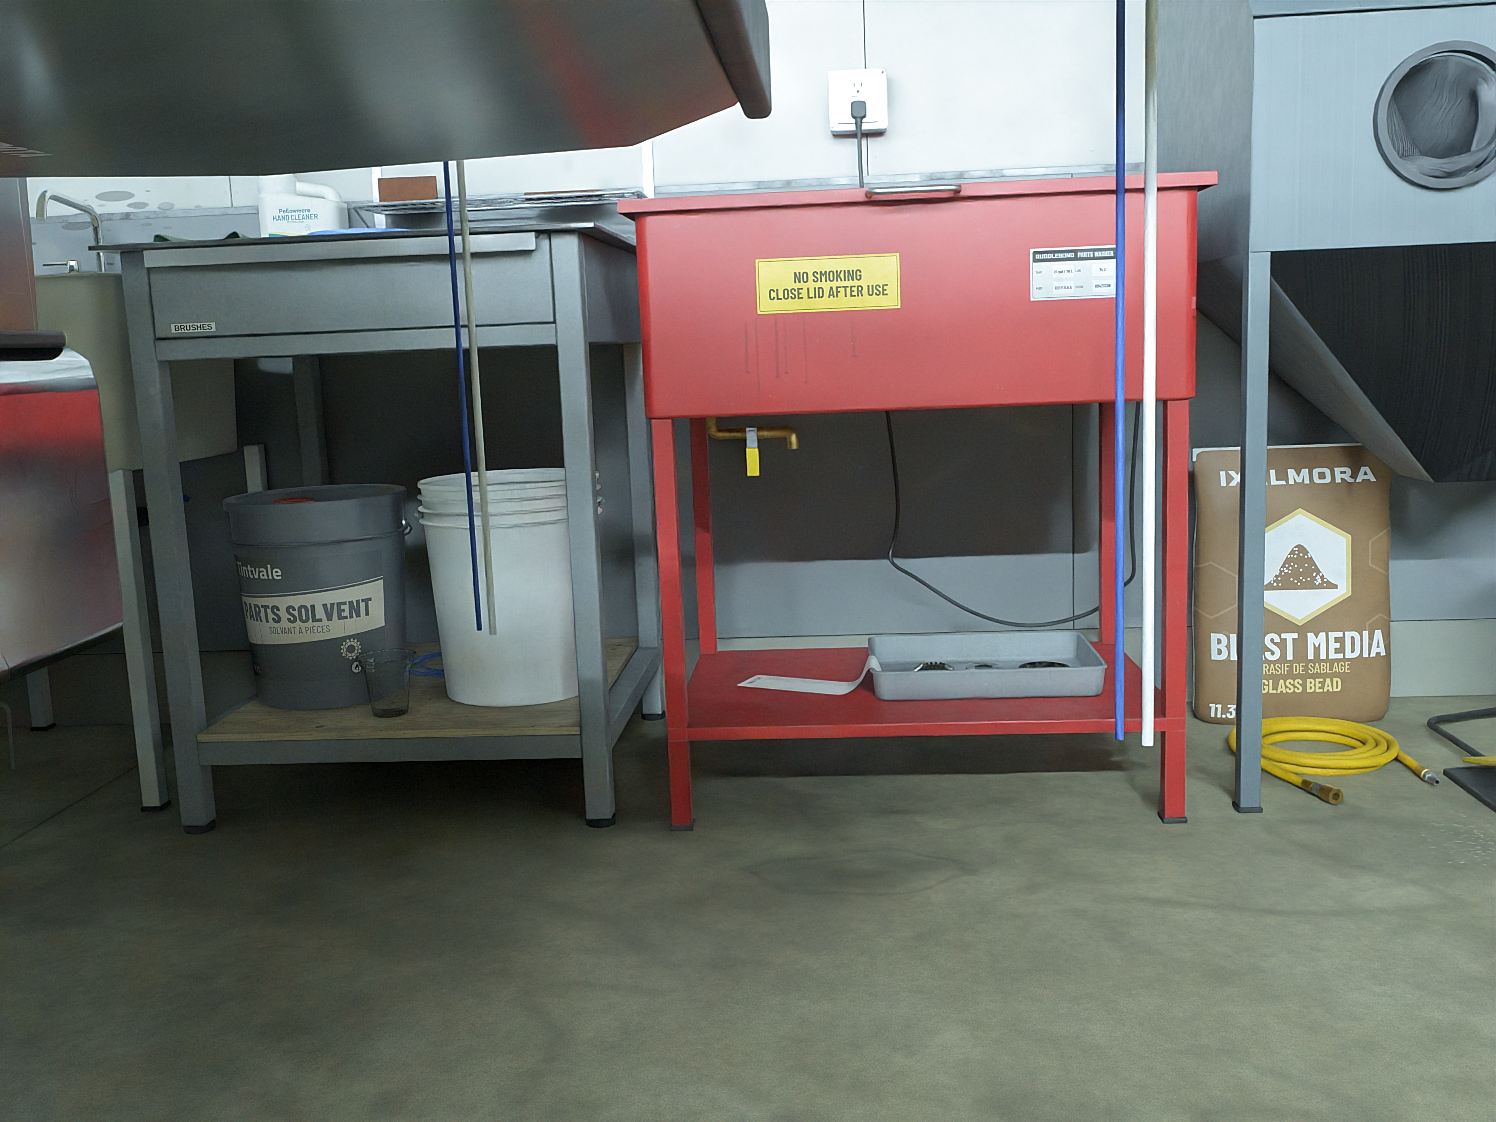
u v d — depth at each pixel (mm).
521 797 2245
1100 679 2108
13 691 2811
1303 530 2429
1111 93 2489
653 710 2676
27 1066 1437
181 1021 1522
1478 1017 1417
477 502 2125
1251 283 1920
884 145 2529
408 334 1989
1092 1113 1271
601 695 2055
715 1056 1401
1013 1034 1420
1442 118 1921
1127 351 1897
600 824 2084
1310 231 1904
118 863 2019
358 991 1577
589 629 2040
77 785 2409
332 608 2198
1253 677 2007
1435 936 1606
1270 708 2459
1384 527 2432
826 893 1804
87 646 823
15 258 906
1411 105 1931
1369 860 1840
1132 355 1897
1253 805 2037
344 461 2690
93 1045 1476
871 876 1855
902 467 2620
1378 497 2421
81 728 2794
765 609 2681
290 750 2102
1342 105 1875
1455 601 2591
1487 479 2162
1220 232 2053
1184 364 1894
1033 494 2612
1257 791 2033
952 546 2638
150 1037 1489
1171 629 1963
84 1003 1575
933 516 2631
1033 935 1652
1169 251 1872
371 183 2601
